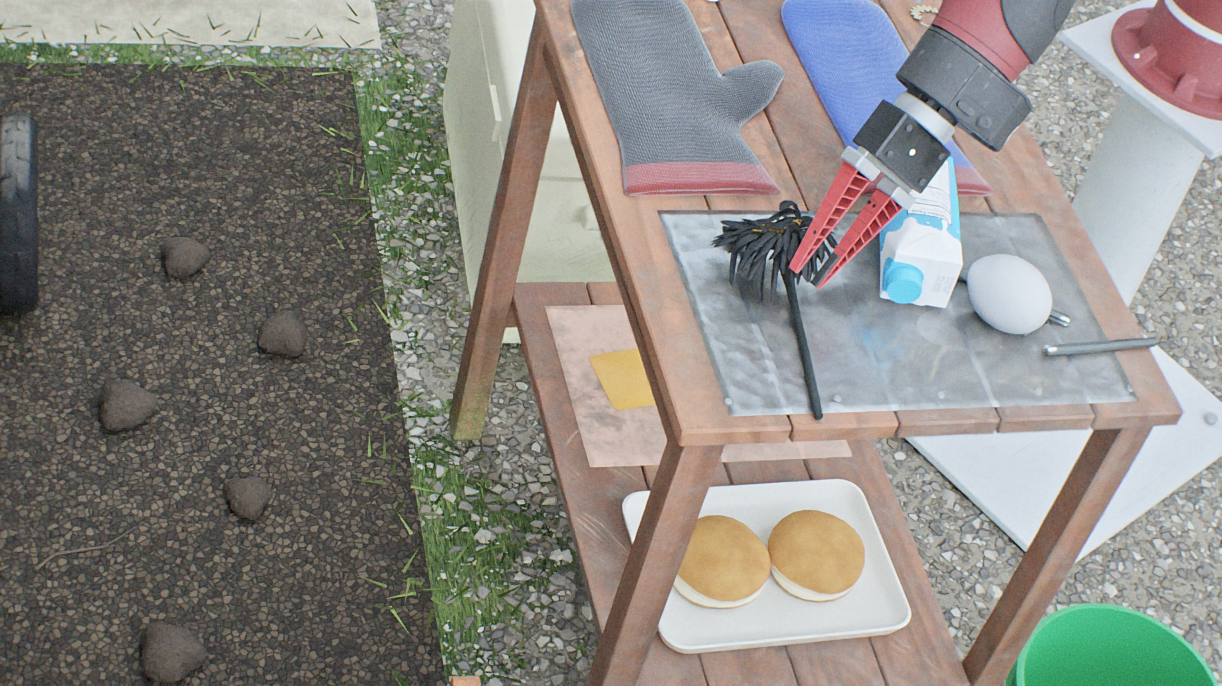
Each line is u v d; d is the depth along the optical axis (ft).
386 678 6.721
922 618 6.366
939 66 4.923
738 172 5.529
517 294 7.089
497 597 7.072
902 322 5.263
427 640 6.872
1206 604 7.726
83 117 8.505
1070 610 6.497
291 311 7.743
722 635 6.142
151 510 7.032
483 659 6.862
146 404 7.255
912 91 5.011
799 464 6.759
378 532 7.176
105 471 7.115
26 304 7.285
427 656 6.823
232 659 6.644
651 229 5.331
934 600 6.426
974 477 7.912
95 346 7.547
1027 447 8.102
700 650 6.045
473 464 7.506
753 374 5.003
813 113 5.869
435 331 7.977
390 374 7.756
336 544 7.097
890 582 6.392
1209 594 7.769
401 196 8.529
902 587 6.447
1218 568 7.887
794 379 5.020
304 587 6.929
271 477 7.259
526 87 6.352
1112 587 7.683
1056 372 5.246
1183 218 9.613
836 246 5.157
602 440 6.657
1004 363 5.228
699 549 6.201
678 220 5.380
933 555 7.632
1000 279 5.183
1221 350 8.919
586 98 5.696
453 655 6.849
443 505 7.331
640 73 5.780
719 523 6.298
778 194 5.551
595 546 6.319
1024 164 5.911
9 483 6.979
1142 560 7.834
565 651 6.958
